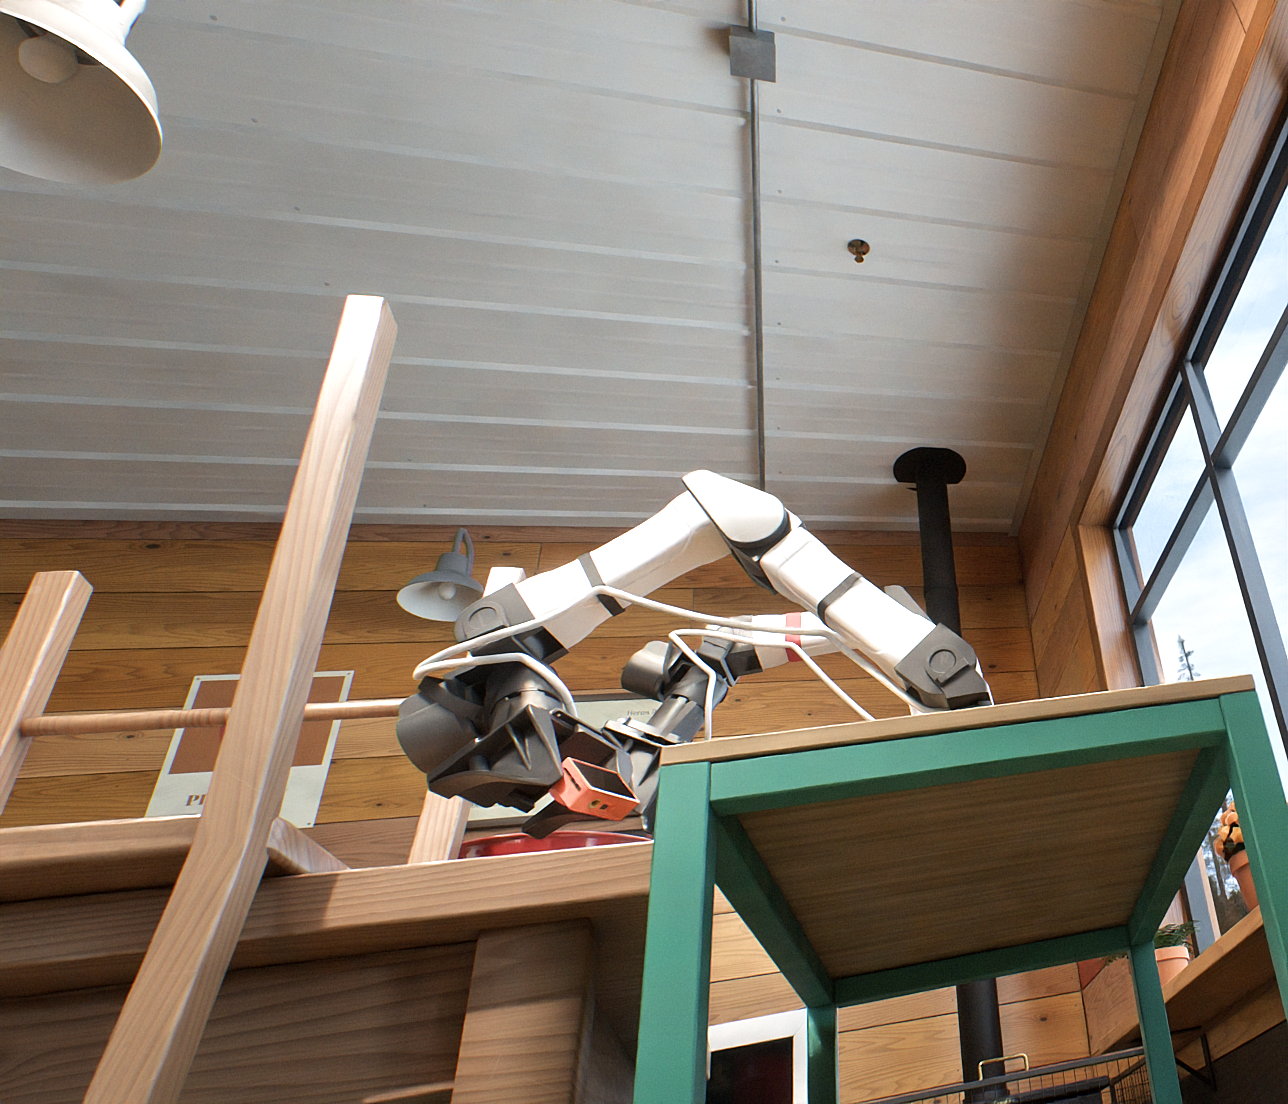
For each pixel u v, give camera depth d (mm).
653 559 1012
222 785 638
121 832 619
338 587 3616
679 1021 632
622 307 3247
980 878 1096
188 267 2823
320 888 678
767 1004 3314
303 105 2545
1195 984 2085
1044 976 3650
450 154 2722
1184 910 3023
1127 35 2875
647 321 3294
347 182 2728
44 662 960
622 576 999
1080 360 3746
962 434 4106
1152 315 2987
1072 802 966
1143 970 1376
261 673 676
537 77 2615
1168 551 3183
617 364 3430
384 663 3523
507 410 3487
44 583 996
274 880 672
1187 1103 2706
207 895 602
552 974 722
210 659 3355
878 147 2988
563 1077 691
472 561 3742
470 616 944
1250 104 2442
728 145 2879
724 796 716
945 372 3800
